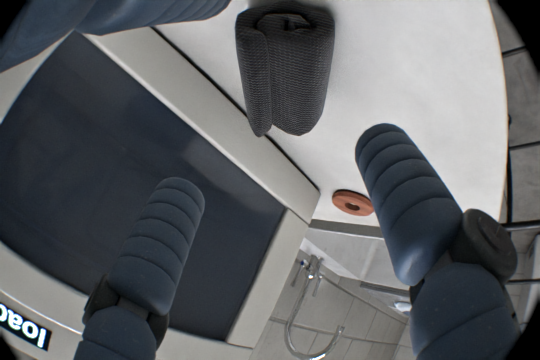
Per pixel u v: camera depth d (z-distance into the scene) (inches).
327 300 43.93
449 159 7.60
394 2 4.24
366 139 2.36
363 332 57.19
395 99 6.81
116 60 7.08
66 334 6.36
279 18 5.04
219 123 9.86
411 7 4.11
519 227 13.29
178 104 8.70
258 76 5.51
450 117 6.17
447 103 5.84
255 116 6.76
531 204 44.91
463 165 7.41
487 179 7.16
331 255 35.07
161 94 8.25
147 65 7.79
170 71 8.38
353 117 8.37
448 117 6.21
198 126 9.29
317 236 32.59
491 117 5.17
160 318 2.06
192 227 2.72
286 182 12.35
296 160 12.60
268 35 4.90
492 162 6.41
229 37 7.37
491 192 7.53
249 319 11.10
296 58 5.04
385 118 7.68
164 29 7.86
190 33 7.71
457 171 7.83
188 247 2.59
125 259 2.03
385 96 6.91
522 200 46.63
